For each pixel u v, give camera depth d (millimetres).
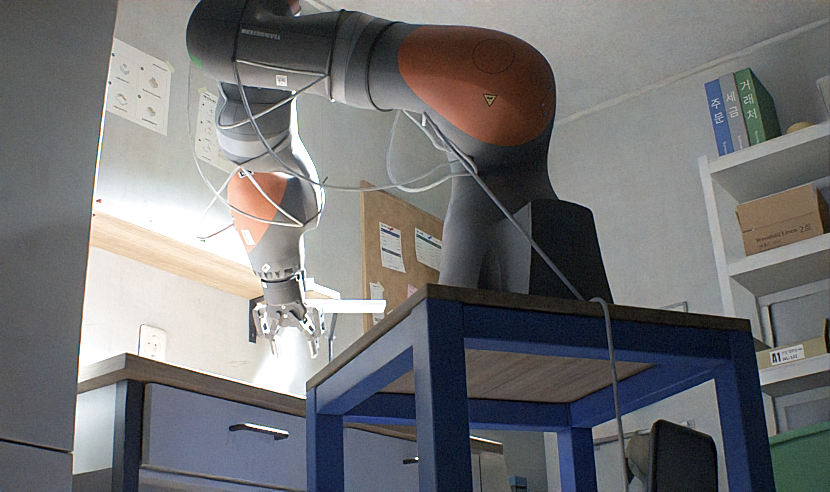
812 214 2683
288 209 1664
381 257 2898
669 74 3471
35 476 1208
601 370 1226
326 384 1199
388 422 1286
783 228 2727
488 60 1208
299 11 1477
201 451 1419
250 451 1500
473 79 1211
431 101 1259
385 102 1322
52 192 1359
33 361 1257
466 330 943
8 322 1241
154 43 2381
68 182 1388
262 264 1699
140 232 1999
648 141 3487
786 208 2735
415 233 3083
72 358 1311
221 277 2259
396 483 1769
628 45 3291
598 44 3282
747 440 1033
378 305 2213
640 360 1050
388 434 1795
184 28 2486
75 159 1410
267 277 1715
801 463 1744
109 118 2196
